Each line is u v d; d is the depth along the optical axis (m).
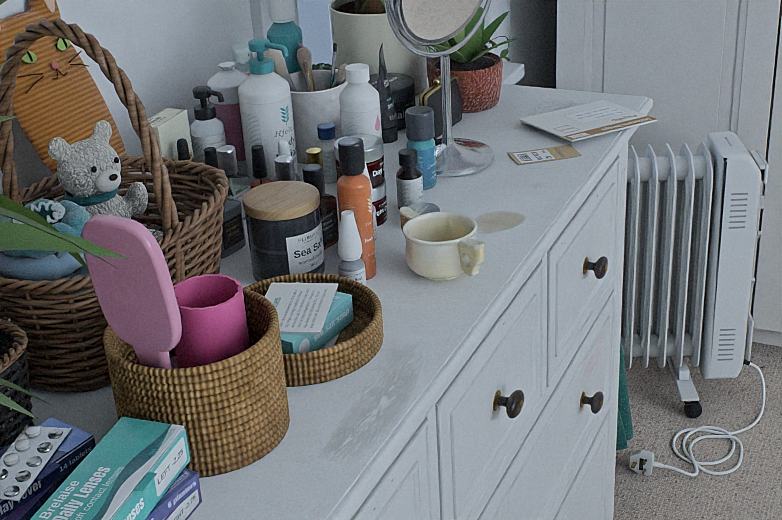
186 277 1.151
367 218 1.244
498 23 1.727
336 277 1.211
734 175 2.416
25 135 1.383
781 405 2.673
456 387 1.222
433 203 1.451
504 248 1.327
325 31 2.385
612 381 1.930
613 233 1.779
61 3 1.406
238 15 1.766
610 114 1.684
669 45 2.636
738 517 2.335
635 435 2.602
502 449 1.408
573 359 1.665
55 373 1.083
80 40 1.053
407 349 1.141
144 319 0.915
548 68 3.239
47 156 1.304
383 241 1.362
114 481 0.856
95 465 0.875
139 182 1.212
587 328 1.717
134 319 0.921
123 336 0.940
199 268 1.177
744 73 2.585
